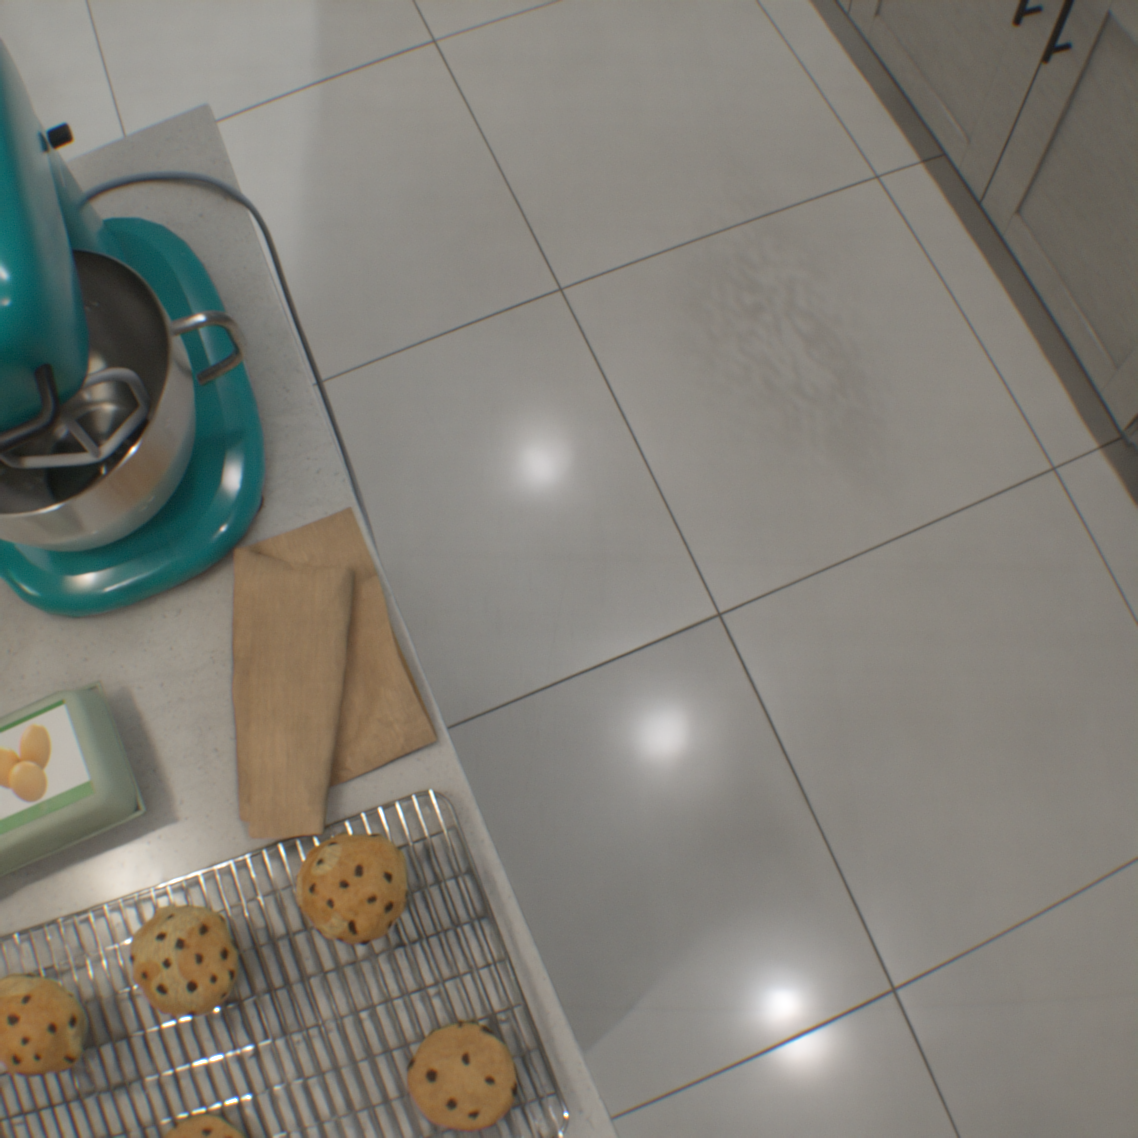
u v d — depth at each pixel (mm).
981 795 1776
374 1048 833
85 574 917
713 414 1989
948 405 1984
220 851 882
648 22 2266
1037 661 1839
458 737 1832
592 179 2145
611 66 2231
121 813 850
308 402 998
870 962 1703
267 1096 823
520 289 2075
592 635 1876
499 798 1800
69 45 2309
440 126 2196
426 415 2003
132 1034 824
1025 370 2001
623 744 1821
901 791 1783
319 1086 825
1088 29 1495
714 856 1763
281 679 897
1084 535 1904
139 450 783
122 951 858
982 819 1764
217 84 2251
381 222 2129
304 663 900
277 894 854
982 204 1975
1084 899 1716
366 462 1980
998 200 1921
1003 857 1744
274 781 872
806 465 1956
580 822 1785
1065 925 1705
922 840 1758
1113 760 1783
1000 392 1990
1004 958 1695
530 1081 823
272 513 967
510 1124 813
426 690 918
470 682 1858
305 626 913
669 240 2099
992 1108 1622
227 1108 820
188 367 841
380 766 900
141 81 2264
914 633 1861
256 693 897
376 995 846
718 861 1760
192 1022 825
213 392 964
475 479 1964
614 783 1803
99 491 777
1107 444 1956
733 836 1771
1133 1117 1601
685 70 2223
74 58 2296
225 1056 817
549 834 1781
